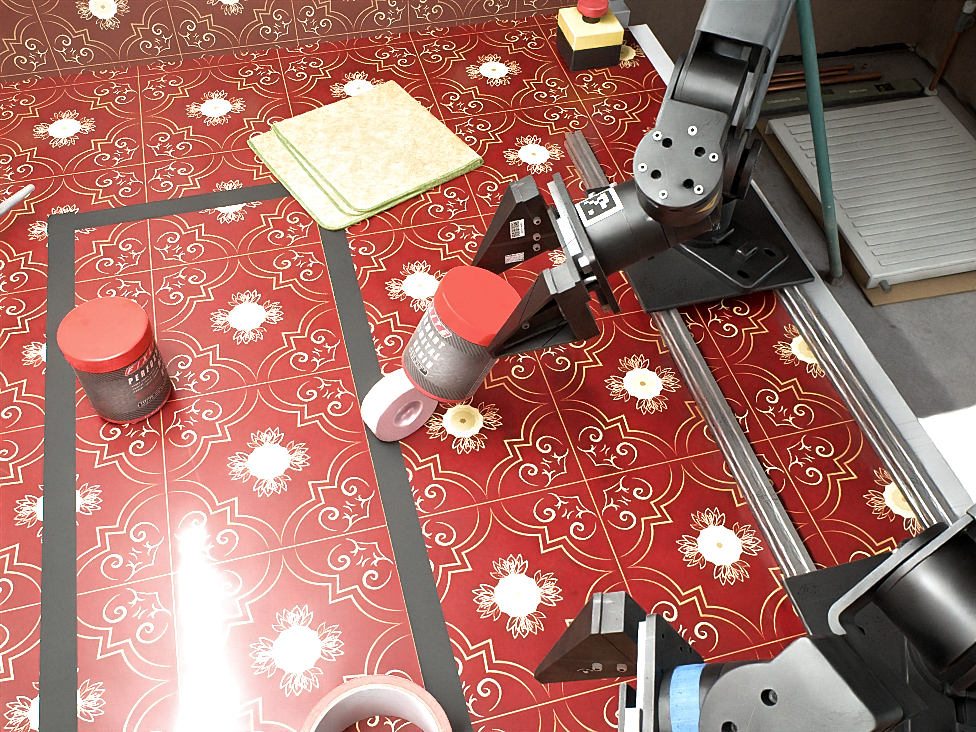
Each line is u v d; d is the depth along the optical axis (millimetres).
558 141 1139
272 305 957
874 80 2716
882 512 821
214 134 1130
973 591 425
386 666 723
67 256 993
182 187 1068
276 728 691
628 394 896
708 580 776
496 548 789
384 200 1049
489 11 1291
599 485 831
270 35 1232
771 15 693
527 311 698
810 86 1831
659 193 620
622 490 828
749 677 397
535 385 900
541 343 734
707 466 847
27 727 687
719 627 750
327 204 1049
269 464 836
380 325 944
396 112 1152
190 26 1193
